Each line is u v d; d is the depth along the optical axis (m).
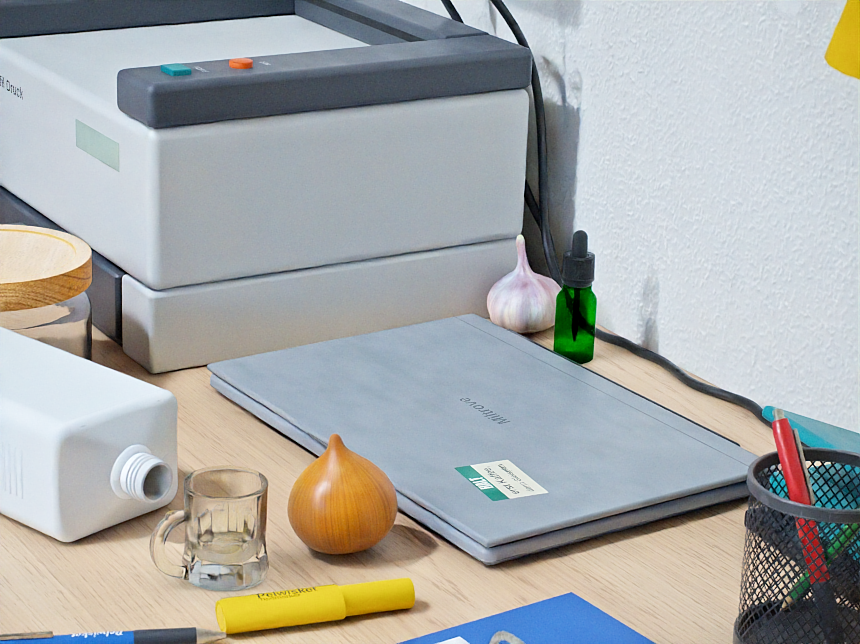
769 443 1.427
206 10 1.767
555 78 1.647
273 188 1.506
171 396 1.278
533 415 1.404
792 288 1.448
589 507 1.273
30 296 1.393
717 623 1.184
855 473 1.162
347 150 1.528
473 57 1.560
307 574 1.222
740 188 1.479
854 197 1.384
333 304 1.560
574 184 1.646
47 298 1.401
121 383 1.286
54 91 1.577
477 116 1.576
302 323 1.552
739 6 1.453
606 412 1.414
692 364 1.553
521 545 1.240
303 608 1.156
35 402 1.253
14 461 1.248
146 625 1.159
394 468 1.316
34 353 1.328
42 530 1.249
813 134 1.409
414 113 1.547
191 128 1.463
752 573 1.172
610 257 1.620
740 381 1.509
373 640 1.152
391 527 1.242
